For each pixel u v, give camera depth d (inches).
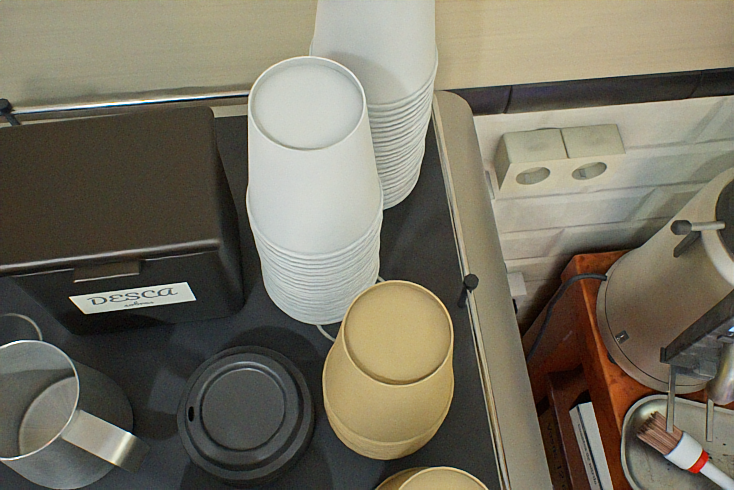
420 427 15.87
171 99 21.14
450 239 20.93
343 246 15.60
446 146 22.67
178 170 16.05
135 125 16.55
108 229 15.38
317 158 12.80
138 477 17.87
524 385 20.02
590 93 28.79
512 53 26.44
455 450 18.33
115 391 17.64
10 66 24.08
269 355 18.04
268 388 17.52
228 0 22.50
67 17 22.39
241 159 21.96
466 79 27.54
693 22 26.01
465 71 27.09
